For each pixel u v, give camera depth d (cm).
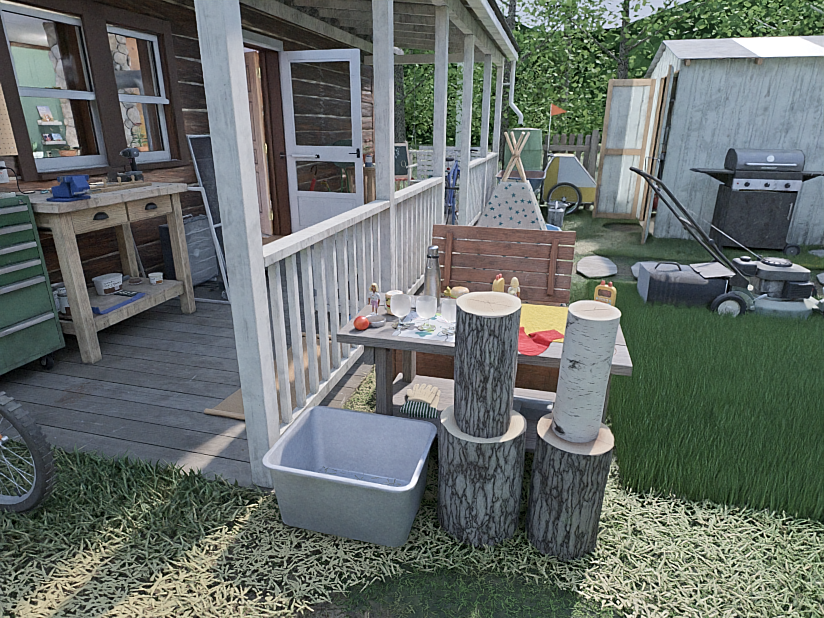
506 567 158.5
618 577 156.0
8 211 244.4
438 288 217.1
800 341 310.7
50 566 162.5
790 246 531.7
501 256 359.8
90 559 161.3
